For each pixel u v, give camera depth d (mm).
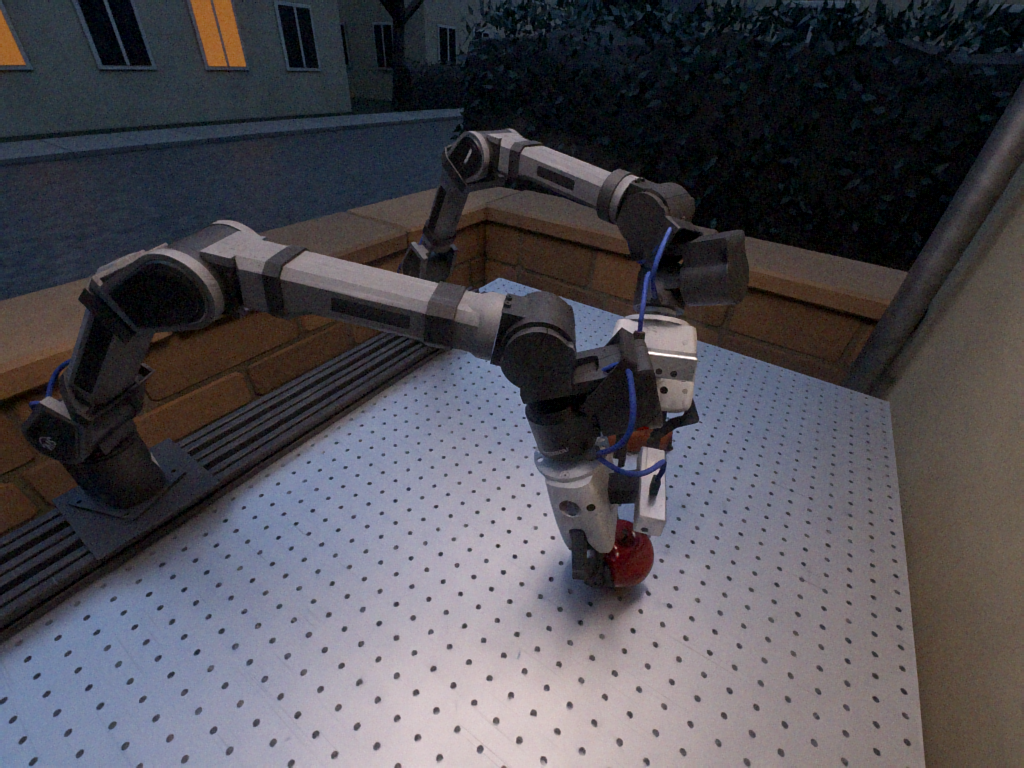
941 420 921
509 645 453
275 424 666
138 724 382
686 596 505
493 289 1158
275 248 340
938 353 1069
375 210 1773
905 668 450
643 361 346
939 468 851
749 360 932
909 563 814
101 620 450
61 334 927
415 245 788
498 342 342
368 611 474
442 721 397
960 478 770
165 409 1145
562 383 337
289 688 411
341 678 421
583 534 415
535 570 522
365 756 374
